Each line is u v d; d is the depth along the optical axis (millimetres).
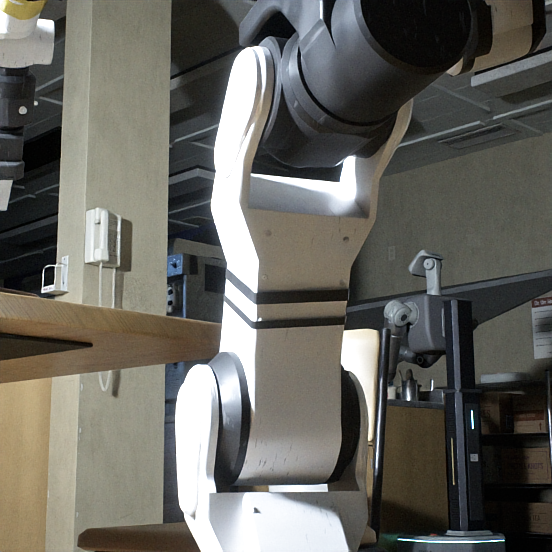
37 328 1247
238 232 1039
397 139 1024
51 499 3965
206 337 1394
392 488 4840
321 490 3845
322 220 1034
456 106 6808
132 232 4245
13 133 1480
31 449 4043
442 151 7763
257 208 1011
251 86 955
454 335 4670
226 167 1021
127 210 4244
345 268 1046
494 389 7361
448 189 7920
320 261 1036
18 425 4018
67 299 4086
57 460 3973
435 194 8006
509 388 7272
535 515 6582
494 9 1244
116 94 4296
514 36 1301
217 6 5337
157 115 4444
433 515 5036
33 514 4006
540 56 5868
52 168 8152
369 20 811
